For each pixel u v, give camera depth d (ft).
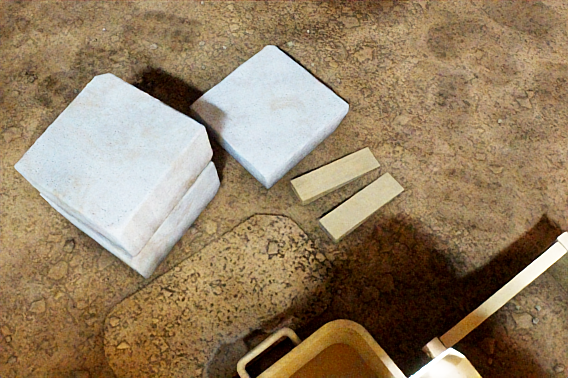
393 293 2.793
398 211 2.983
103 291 2.848
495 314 2.727
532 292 2.767
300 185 2.987
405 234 2.926
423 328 2.713
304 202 2.971
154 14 3.639
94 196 2.409
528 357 2.632
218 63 3.449
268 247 2.897
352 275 2.843
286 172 3.078
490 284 2.796
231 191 3.068
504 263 2.841
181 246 2.940
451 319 2.727
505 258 2.843
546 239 2.885
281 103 3.110
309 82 3.163
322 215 2.985
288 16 3.589
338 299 2.797
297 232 2.927
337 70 3.396
